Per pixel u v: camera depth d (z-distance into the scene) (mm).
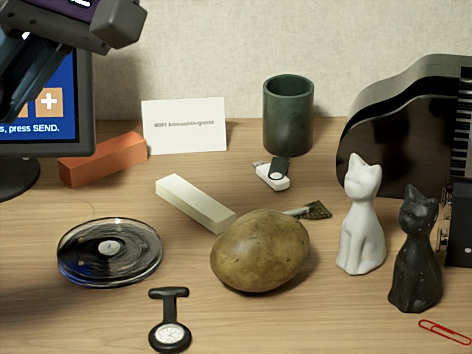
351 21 1238
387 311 993
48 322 984
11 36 729
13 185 1164
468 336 963
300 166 1203
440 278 990
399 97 1136
